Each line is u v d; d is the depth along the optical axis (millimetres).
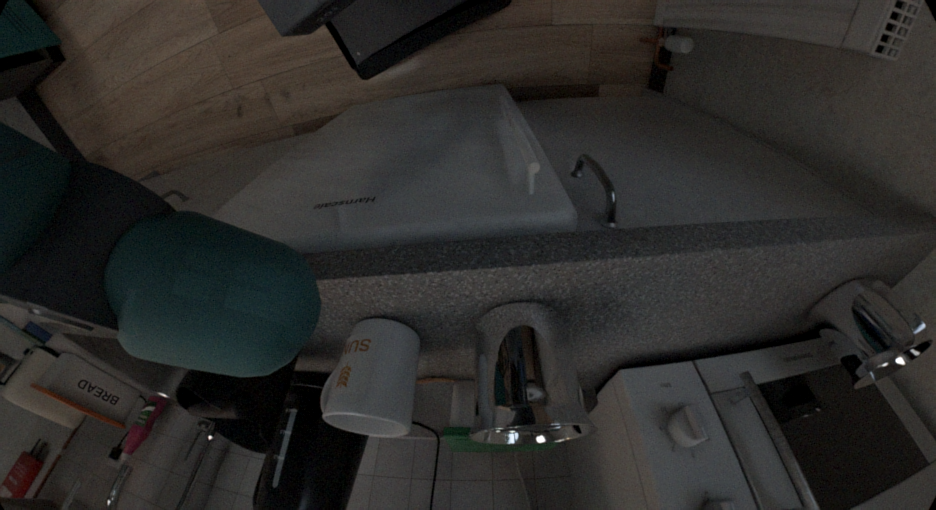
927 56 150
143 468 575
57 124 802
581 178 383
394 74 848
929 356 183
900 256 193
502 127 470
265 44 750
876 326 183
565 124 573
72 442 615
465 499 538
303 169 447
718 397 270
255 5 664
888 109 216
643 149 444
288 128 963
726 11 388
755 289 232
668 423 258
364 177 377
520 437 234
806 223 205
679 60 660
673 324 273
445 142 442
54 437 618
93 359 484
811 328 301
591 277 219
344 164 430
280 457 299
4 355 586
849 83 262
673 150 434
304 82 850
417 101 749
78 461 560
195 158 1022
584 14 707
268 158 695
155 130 912
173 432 667
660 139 475
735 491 198
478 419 189
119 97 790
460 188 315
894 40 169
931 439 154
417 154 416
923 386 186
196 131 938
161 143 956
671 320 267
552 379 185
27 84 594
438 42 781
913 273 210
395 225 275
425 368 345
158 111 858
